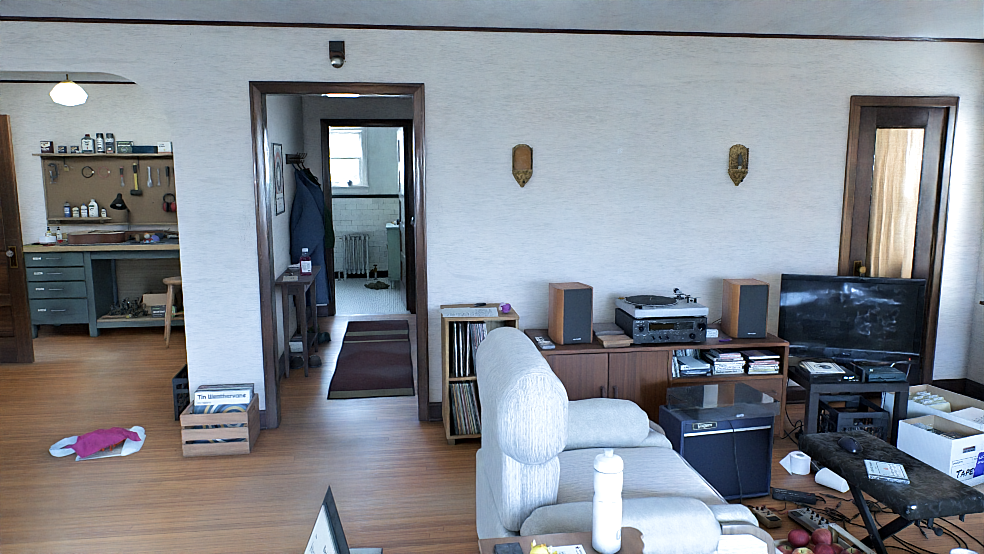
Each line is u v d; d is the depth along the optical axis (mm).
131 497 3563
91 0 3563
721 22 4149
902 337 4100
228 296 4341
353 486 3680
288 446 4200
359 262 10116
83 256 6722
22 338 5891
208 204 4245
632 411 2997
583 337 4043
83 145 7086
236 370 4415
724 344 4038
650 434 3057
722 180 4641
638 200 4587
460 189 4427
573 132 4466
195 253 4277
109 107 7155
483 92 4356
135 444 4180
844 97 4665
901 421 3867
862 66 4649
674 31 4433
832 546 2785
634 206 4590
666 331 4018
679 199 4622
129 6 3702
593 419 2961
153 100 7198
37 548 3093
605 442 2955
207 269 4301
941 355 5049
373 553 2898
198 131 4176
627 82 4463
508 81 4366
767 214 4717
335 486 3680
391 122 7523
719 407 3472
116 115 7174
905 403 3938
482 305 4426
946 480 2499
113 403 4955
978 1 3615
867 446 2798
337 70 4226
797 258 4793
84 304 6778
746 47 4529
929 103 4729
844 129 4698
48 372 5690
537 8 3764
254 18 4014
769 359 4138
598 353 3947
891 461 2666
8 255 5782
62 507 3460
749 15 3952
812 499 3470
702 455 3428
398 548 3088
